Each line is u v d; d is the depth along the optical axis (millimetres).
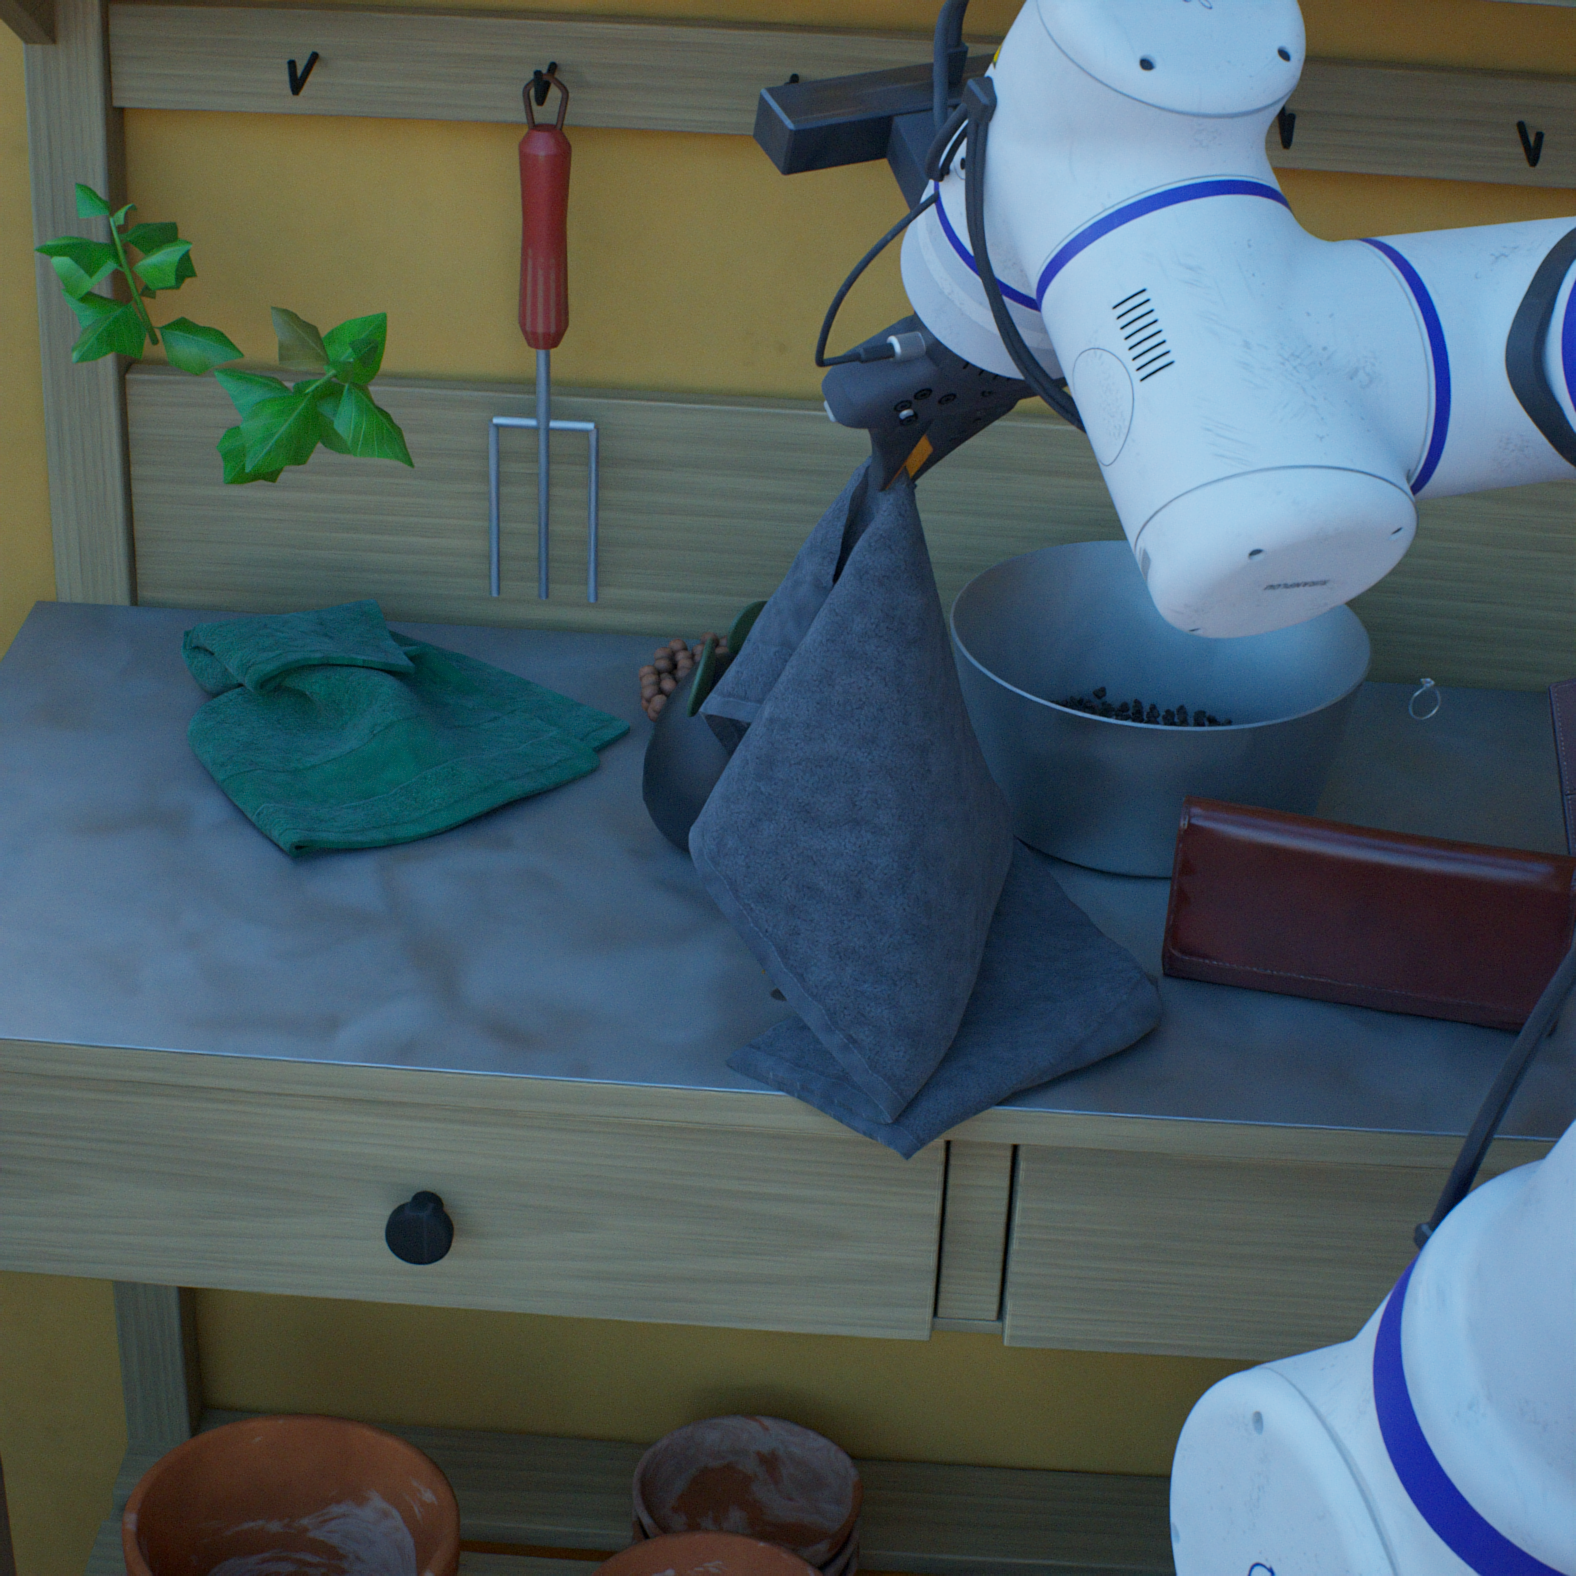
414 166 1868
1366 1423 1084
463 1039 1571
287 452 1646
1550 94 1770
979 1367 2251
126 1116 1585
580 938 1653
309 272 1902
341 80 1810
